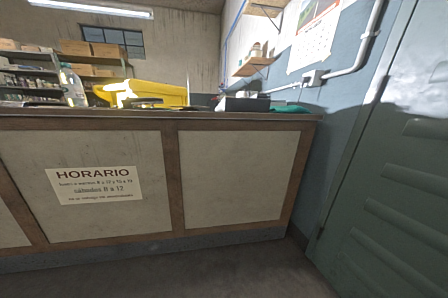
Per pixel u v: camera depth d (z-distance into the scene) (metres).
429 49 0.372
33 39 2.523
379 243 0.486
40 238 0.645
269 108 0.615
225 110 0.579
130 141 0.556
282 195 0.788
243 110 0.594
